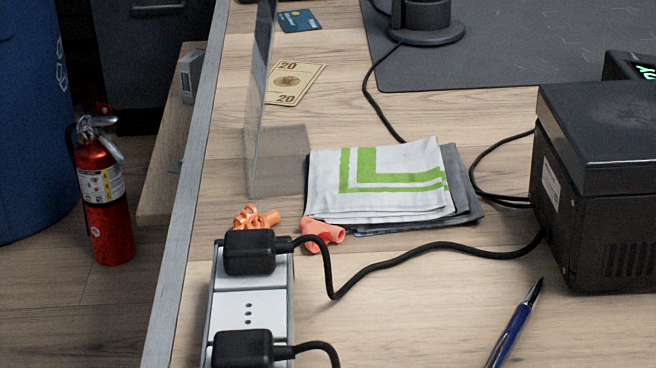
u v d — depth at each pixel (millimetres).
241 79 1098
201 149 944
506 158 900
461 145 928
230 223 816
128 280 2111
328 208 805
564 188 692
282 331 613
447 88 1045
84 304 2038
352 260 758
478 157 895
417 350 657
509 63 1101
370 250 770
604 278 692
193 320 697
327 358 653
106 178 2041
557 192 711
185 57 1654
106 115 2053
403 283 727
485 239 777
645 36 1159
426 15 1158
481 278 729
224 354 559
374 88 1060
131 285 2094
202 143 955
